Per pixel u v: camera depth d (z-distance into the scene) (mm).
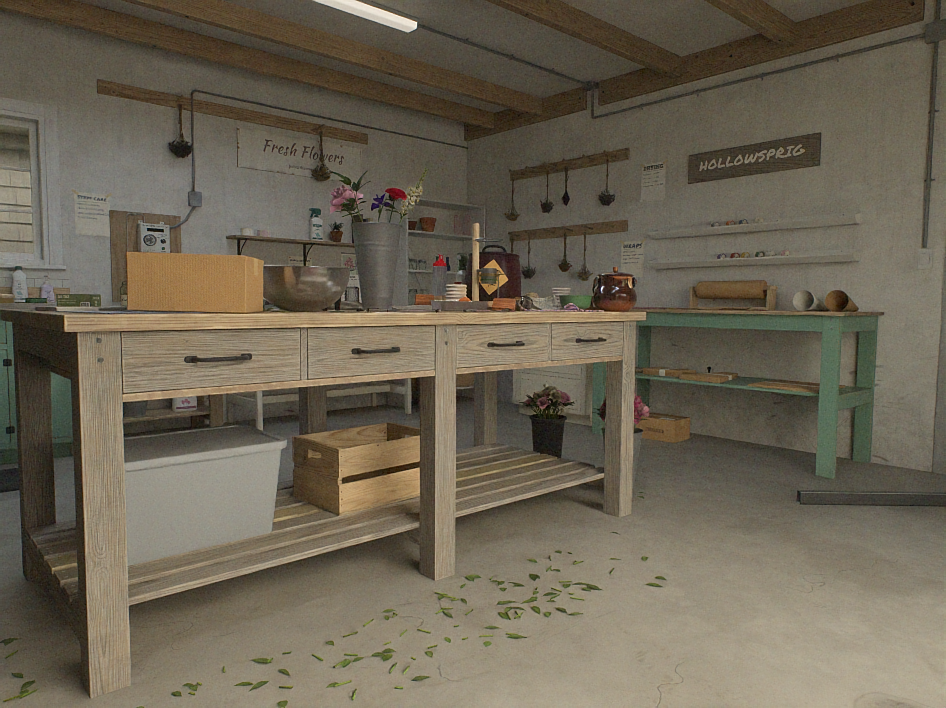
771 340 4432
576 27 4023
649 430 4648
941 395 3724
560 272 5769
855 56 3985
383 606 2060
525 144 6011
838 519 2935
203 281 1736
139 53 4605
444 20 4209
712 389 4761
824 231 4156
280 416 5443
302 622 1953
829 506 3124
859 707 1562
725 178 4609
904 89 3804
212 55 4511
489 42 4559
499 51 4720
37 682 1636
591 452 4218
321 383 1925
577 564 2404
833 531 2778
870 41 3922
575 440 4584
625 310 2870
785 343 4364
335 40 4452
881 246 3925
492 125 6229
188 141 4854
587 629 1925
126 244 4604
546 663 1741
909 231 3816
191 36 4415
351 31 4392
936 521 2918
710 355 4761
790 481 3562
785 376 4373
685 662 1752
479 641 1852
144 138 4658
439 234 6032
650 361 5134
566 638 1872
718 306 4700
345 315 1926
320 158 5542
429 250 6369
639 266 5164
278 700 1570
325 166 5577
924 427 3802
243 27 4041
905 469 3845
